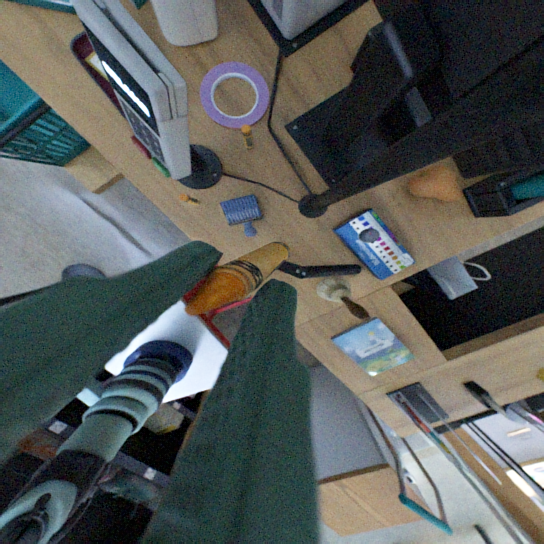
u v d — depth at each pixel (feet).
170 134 0.639
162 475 2.704
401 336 1.616
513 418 3.621
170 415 3.407
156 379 1.411
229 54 0.998
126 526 2.486
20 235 4.212
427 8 0.483
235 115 1.086
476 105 0.235
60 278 4.562
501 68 0.464
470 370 1.753
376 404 1.890
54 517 0.698
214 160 1.144
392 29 0.500
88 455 0.928
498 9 0.381
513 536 4.212
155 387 1.353
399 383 1.798
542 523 4.171
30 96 1.777
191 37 0.929
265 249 0.274
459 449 5.709
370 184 0.532
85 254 4.371
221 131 1.111
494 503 8.265
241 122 1.081
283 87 1.046
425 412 1.908
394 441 6.743
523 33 0.374
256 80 1.019
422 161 0.354
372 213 1.201
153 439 3.406
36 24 0.952
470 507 8.358
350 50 0.997
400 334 1.609
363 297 1.488
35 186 3.884
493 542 8.879
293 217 1.279
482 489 7.879
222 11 0.943
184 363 1.644
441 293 2.056
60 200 3.978
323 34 0.975
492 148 0.615
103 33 0.433
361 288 1.461
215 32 0.933
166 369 1.516
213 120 1.085
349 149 1.082
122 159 1.154
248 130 0.894
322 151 1.134
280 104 1.071
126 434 1.131
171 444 3.384
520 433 5.421
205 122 1.096
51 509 0.704
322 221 1.289
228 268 0.181
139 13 0.943
